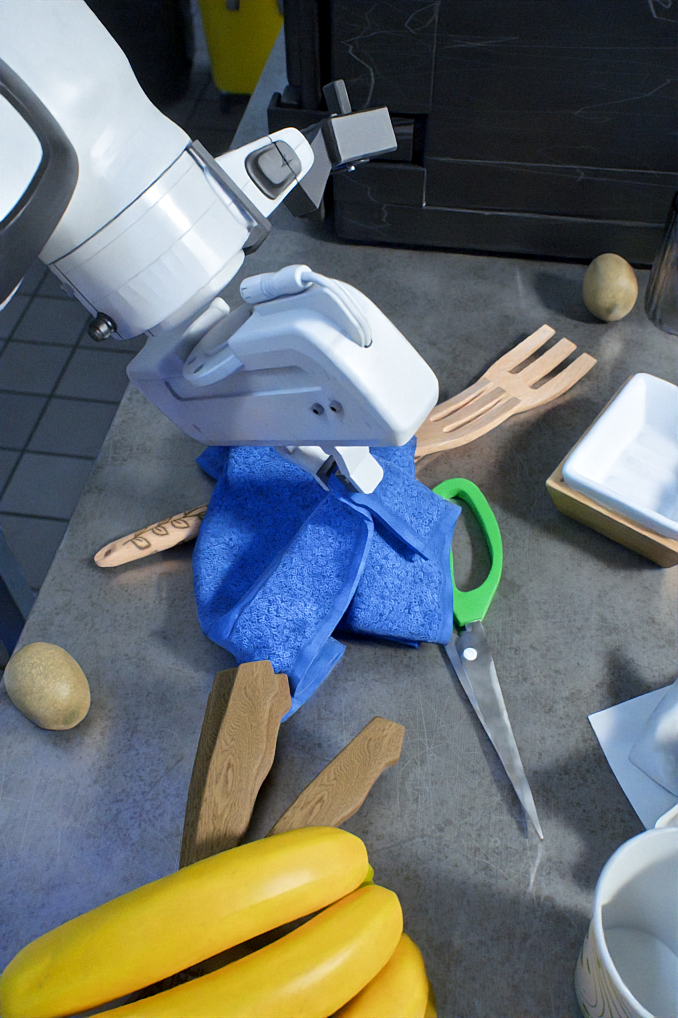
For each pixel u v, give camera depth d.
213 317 0.482
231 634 0.505
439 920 0.447
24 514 1.744
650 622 0.551
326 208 0.772
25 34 0.346
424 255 0.782
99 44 0.369
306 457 0.508
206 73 2.831
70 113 0.359
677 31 0.608
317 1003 0.344
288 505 0.563
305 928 0.364
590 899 0.452
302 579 0.513
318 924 0.364
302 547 0.520
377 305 0.741
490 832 0.474
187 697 0.524
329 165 0.469
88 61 0.362
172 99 2.707
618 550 0.585
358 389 0.385
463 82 0.657
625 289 0.690
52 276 2.203
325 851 0.379
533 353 0.703
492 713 0.508
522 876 0.460
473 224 0.746
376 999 0.368
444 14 0.622
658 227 0.723
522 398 0.663
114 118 0.372
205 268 0.398
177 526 0.578
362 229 0.767
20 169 0.332
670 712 0.484
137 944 0.349
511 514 0.604
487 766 0.496
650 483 0.591
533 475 0.625
